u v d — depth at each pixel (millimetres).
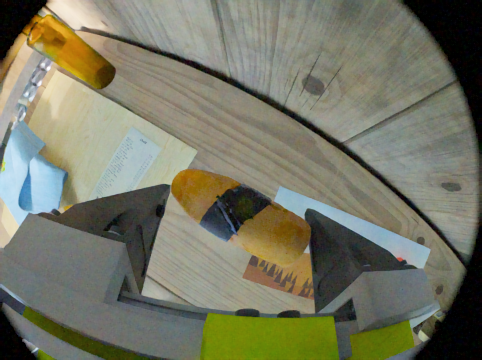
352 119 223
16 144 317
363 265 74
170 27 240
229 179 114
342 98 199
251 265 295
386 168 266
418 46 77
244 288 298
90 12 261
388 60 109
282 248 106
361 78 150
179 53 319
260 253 109
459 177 137
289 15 131
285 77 232
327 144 290
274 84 265
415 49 81
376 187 281
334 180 289
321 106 244
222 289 301
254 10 145
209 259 304
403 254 270
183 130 310
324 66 170
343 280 77
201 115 308
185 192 114
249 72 270
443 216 229
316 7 107
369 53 117
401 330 53
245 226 108
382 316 51
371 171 316
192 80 310
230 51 240
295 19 132
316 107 255
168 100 313
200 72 309
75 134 327
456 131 103
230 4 150
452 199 176
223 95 305
